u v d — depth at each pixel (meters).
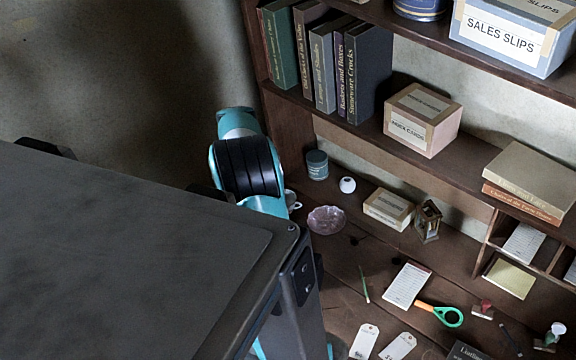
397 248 1.419
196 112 1.438
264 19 1.112
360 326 1.225
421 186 1.448
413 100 1.108
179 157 1.467
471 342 1.231
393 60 1.201
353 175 1.617
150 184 0.279
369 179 1.607
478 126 1.183
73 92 1.102
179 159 1.471
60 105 1.092
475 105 1.145
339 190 1.559
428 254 1.417
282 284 0.258
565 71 0.838
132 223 0.256
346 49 1.023
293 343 0.320
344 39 1.008
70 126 1.135
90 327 0.213
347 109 1.154
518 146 1.108
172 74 1.303
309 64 1.147
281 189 0.639
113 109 1.207
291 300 0.275
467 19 0.827
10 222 0.247
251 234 0.261
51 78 1.048
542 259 1.192
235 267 0.245
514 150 1.096
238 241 0.256
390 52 1.141
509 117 1.111
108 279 0.231
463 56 0.848
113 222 0.255
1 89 0.977
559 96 0.792
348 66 1.054
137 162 1.345
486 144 1.188
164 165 1.432
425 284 1.341
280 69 1.202
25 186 0.265
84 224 0.252
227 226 0.263
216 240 0.255
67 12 1.012
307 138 1.575
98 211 0.259
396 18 0.905
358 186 1.583
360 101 1.133
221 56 1.416
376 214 1.470
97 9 1.059
